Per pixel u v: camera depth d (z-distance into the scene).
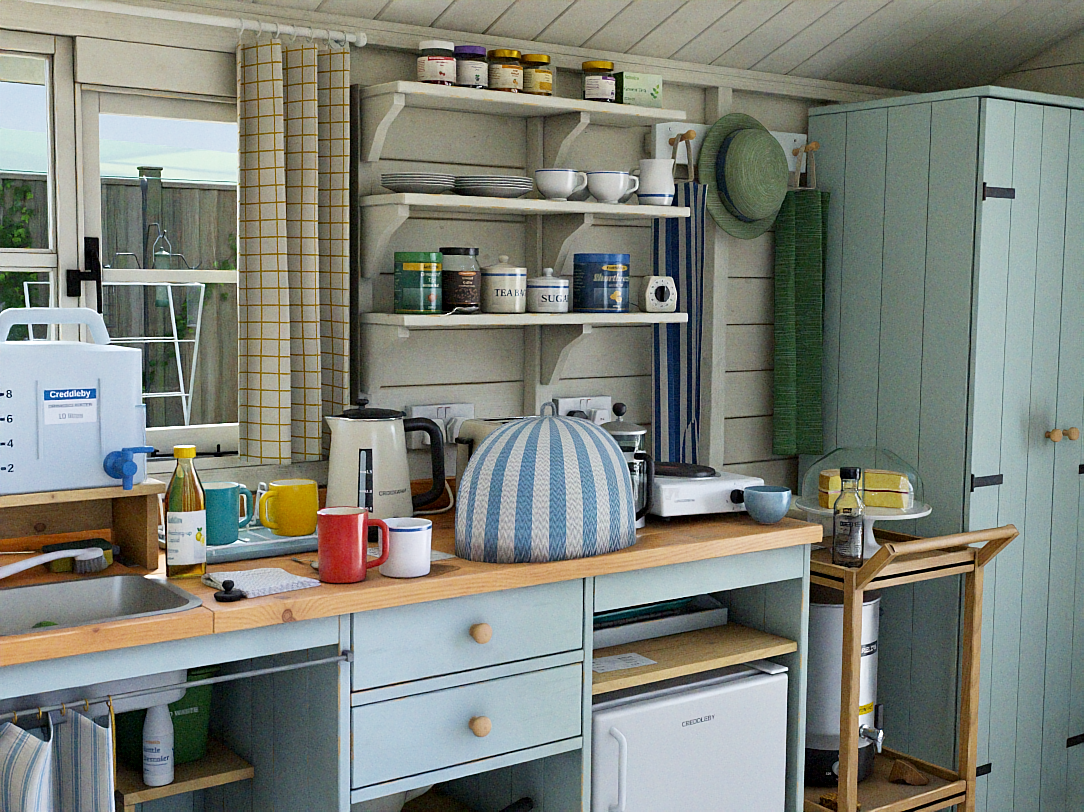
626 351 3.050
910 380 3.049
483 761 2.193
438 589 2.086
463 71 2.591
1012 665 3.073
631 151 3.013
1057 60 3.361
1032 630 3.108
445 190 2.553
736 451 3.275
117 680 1.845
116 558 2.203
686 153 3.024
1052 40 3.341
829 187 3.217
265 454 2.423
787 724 2.649
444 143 2.731
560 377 2.947
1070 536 3.166
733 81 3.113
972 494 2.940
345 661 2.030
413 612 2.093
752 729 2.564
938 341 2.983
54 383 1.993
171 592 1.986
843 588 2.634
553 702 2.267
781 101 3.270
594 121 2.881
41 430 1.984
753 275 3.261
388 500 2.382
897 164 3.053
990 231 2.904
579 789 2.324
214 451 2.482
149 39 2.323
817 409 3.211
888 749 3.051
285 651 1.971
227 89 2.413
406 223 2.694
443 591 2.092
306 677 2.115
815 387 3.210
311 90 2.402
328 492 2.412
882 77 3.344
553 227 2.800
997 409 2.968
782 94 3.212
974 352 2.912
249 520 2.263
